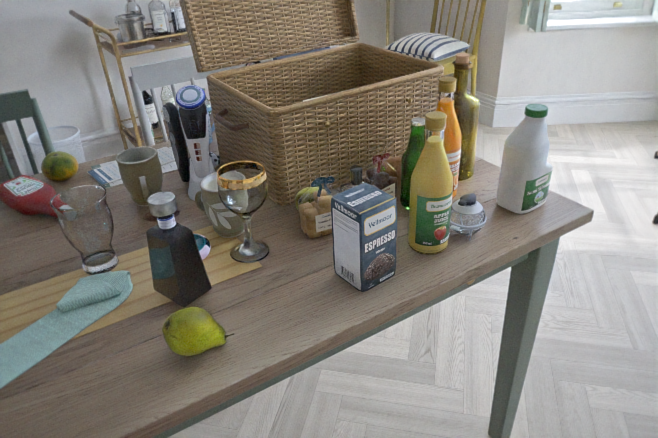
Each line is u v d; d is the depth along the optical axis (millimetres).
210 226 1052
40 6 2699
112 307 845
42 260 976
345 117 1095
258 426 1529
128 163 1063
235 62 1262
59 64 2857
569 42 3129
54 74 2865
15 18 2664
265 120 1021
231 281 897
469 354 1732
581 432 1465
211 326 733
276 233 1023
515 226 1006
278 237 1008
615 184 2671
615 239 2257
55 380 724
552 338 1777
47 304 864
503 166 1025
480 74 3357
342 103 1075
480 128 3378
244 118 1105
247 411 1576
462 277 894
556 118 3359
